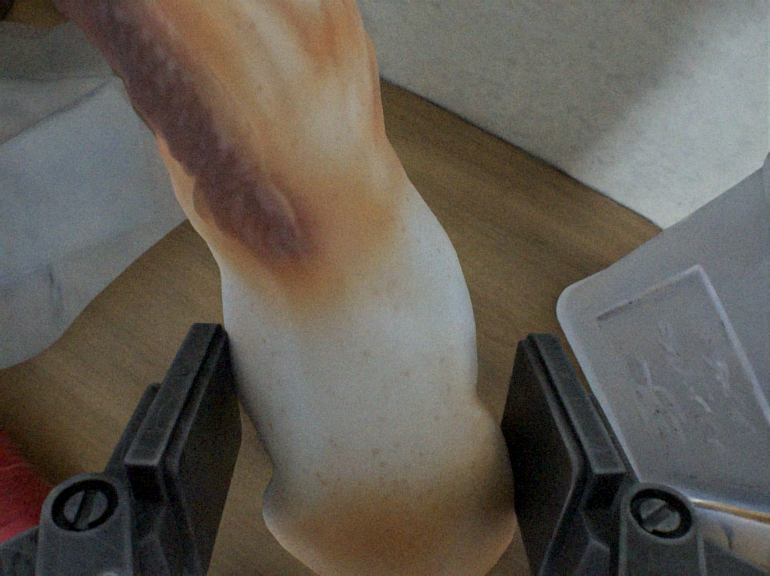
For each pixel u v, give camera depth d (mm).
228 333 103
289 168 74
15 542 66
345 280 85
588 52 216
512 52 242
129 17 53
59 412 271
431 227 101
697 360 177
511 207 300
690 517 70
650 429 227
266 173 72
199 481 85
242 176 70
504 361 281
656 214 294
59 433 268
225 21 63
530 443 98
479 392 278
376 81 102
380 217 87
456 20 242
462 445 92
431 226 102
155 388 98
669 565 62
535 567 90
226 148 67
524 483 100
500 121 298
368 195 85
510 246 295
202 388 89
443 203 300
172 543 77
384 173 89
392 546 92
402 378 90
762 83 177
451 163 305
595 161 283
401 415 90
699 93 201
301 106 73
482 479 94
